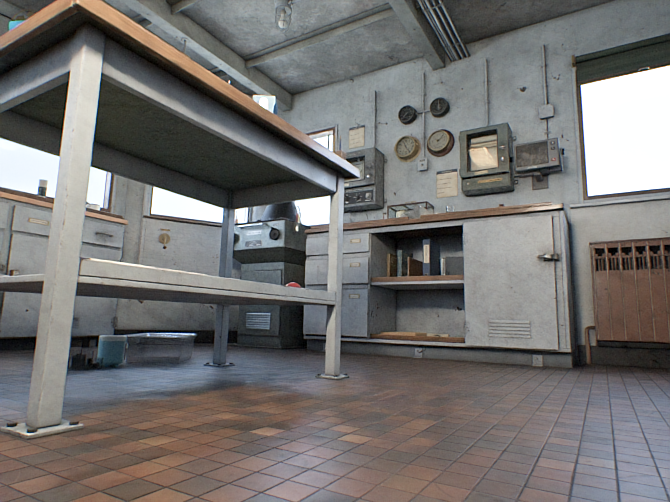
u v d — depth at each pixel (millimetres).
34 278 894
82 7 880
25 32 971
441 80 3502
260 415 1011
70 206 883
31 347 2677
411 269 3015
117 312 3530
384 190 3621
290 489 574
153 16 2993
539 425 984
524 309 2499
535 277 2494
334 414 1043
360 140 3809
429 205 3401
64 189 881
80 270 894
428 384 1601
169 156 1712
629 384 1754
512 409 1164
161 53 1035
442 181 3372
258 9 3114
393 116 3679
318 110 4099
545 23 3150
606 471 680
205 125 1220
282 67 3821
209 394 1270
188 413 1012
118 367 1870
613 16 2929
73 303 877
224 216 2138
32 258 2657
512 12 3076
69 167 886
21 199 2622
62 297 859
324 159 1700
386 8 3057
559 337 2405
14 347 2600
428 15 2964
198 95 1203
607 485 620
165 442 774
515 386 1609
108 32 971
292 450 746
